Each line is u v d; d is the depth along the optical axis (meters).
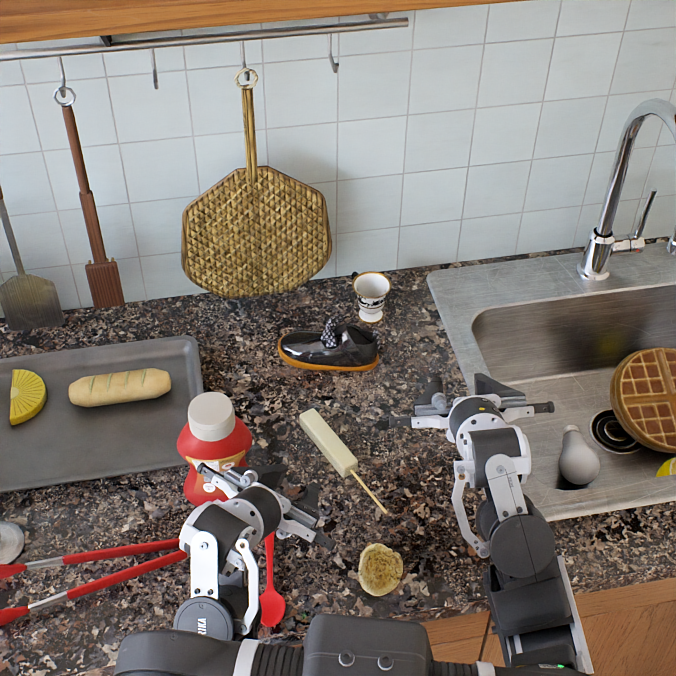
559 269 1.557
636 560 1.180
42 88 1.213
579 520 1.220
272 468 1.133
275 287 1.434
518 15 1.272
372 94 1.314
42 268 1.412
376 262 1.534
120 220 1.379
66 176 1.310
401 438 1.310
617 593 1.287
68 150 1.283
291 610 1.127
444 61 1.299
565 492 1.247
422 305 1.496
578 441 1.470
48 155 1.282
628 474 1.482
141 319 1.466
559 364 1.610
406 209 1.469
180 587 1.146
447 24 1.261
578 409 1.573
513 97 1.362
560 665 0.829
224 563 0.947
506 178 1.464
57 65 1.195
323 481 1.258
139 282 1.467
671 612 1.362
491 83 1.339
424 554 1.182
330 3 0.971
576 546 1.193
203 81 1.250
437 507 1.231
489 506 0.974
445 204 1.477
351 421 1.330
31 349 1.419
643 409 1.496
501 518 0.917
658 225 1.599
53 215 1.351
